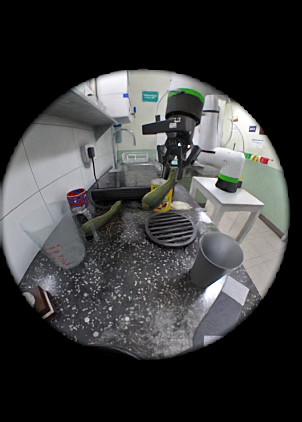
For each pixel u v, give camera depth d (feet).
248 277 0.603
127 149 4.622
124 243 0.947
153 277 0.697
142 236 1.013
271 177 4.420
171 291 0.612
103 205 1.487
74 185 1.547
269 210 4.783
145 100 3.428
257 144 4.869
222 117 3.686
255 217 1.782
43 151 0.863
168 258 0.816
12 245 0.560
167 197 1.222
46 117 0.780
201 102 0.641
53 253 0.576
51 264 0.734
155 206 0.805
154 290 0.624
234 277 0.628
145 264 0.781
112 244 0.937
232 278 0.618
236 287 0.561
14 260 0.555
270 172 4.429
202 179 2.609
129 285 0.652
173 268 0.745
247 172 6.221
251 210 1.693
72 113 0.985
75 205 1.206
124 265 0.774
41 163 0.864
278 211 4.178
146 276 0.704
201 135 1.850
